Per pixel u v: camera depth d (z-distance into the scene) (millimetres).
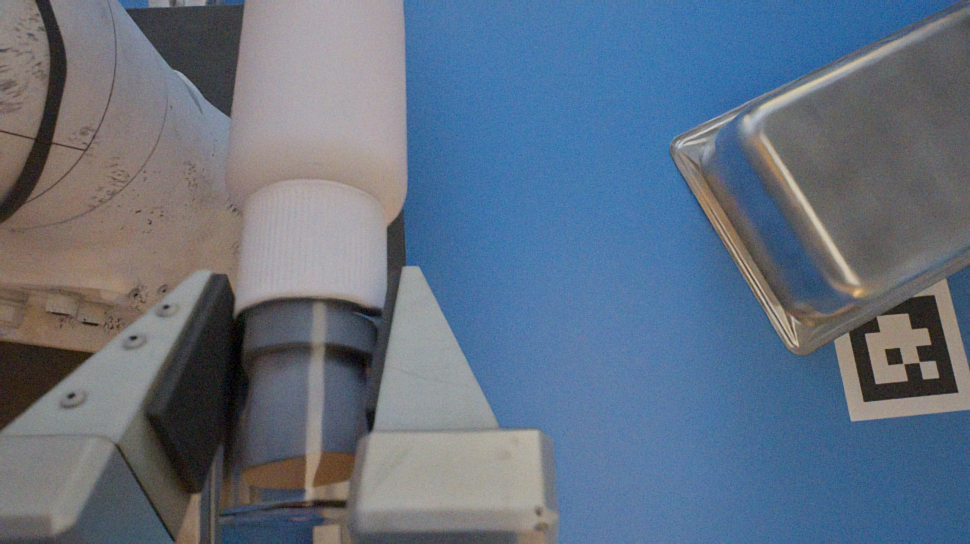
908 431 473
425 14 527
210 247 374
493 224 490
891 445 470
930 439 472
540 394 464
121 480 74
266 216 102
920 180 443
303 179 103
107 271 328
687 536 448
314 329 94
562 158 505
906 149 448
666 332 479
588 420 461
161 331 90
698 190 505
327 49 111
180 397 86
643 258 491
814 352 482
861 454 467
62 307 345
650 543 445
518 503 65
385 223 113
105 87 250
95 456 71
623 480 453
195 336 91
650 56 530
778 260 466
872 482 463
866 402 476
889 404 476
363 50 114
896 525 457
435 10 528
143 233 324
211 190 353
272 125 104
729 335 481
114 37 253
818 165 441
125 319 404
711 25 540
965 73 464
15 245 306
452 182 496
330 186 104
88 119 248
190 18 463
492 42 525
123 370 84
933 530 458
